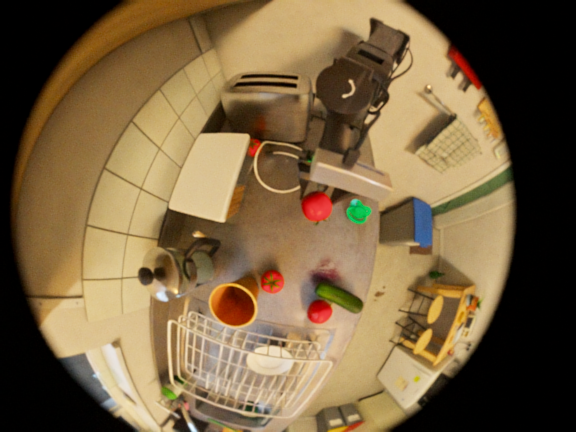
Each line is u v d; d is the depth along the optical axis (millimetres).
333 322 295
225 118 495
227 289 297
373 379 588
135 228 234
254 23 168
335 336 280
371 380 590
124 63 76
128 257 214
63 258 62
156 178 274
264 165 430
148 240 276
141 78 133
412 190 691
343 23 105
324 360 183
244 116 355
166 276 187
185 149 348
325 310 255
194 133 362
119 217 190
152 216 283
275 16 138
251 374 268
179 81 223
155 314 276
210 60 274
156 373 191
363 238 346
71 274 73
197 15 106
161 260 195
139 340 197
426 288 747
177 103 255
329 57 241
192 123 338
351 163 113
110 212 167
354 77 78
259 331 316
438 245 955
